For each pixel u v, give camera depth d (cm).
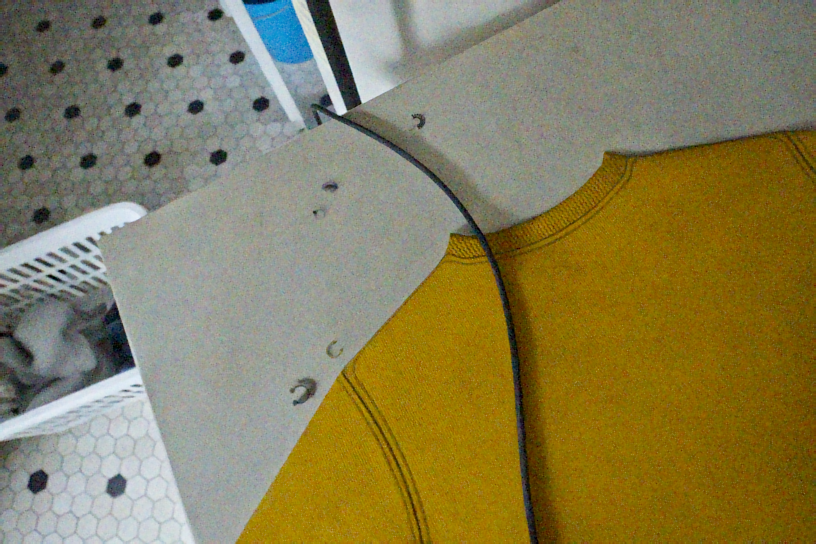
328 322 41.3
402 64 61.7
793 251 38.1
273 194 45.8
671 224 40.0
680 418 35.4
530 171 43.5
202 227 45.6
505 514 34.8
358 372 39.2
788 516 32.8
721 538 32.8
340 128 47.2
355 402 38.5
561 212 41.7
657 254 39.3
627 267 39.3
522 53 47.5
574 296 39.0
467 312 39.7
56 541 117.0
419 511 35.6
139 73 160.0
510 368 37.9
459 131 45.6
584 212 41.3
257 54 116.5
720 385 35.8
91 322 127.1
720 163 41.1
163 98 155.5
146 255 45.4
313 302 42.0
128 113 155.3
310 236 44.0
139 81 158.9
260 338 41.6
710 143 42.3
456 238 41.9
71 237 114.2
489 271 40.4
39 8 175.0
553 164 43.4
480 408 37.3
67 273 139.7
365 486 36.5
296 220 44.7
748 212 39.5
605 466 35.0
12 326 136.5
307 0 42.9
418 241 42.6
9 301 124.4
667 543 33.1
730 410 35.2
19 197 150.0
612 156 42.6
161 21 166.0
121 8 170.2
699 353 36.6
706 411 35.4
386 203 44.2
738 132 42.3
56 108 159.4
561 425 36.2
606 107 44.5
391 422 37.7
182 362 41.7
